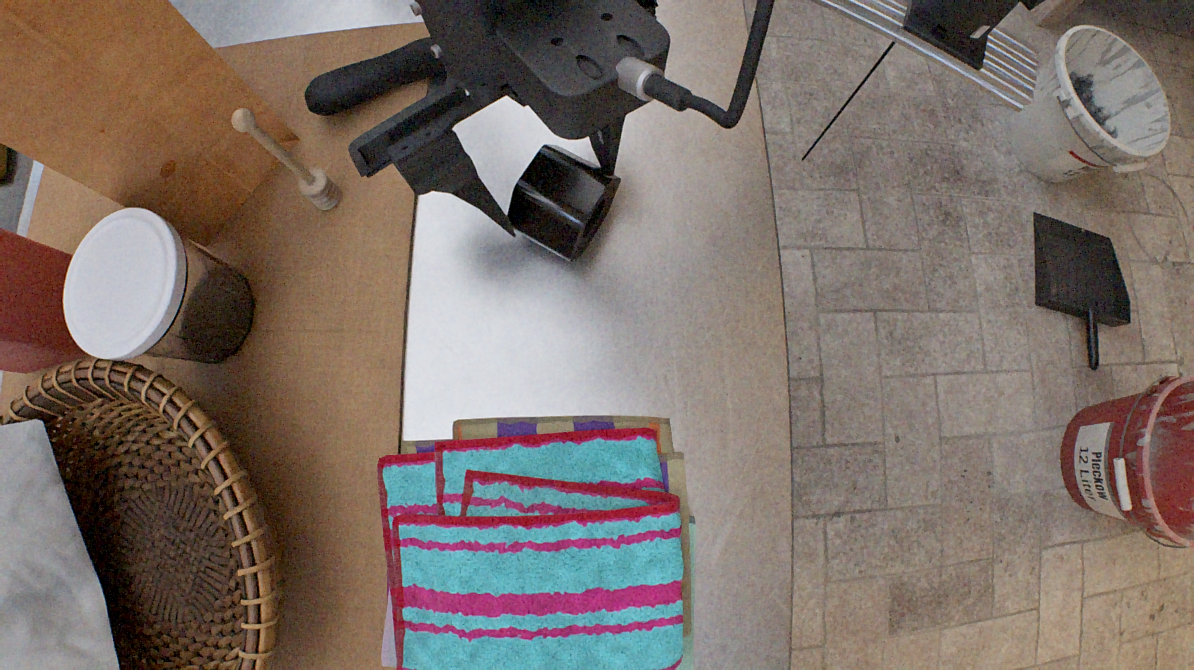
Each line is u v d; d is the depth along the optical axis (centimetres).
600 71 16.3
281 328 33.4
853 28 107.3
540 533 28.8
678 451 32.4
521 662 26.9
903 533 88.6
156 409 24.8
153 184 27.7
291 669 29.5
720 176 35.4
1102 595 84.4
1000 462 90.3
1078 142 84.0
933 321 95.4
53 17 17.0
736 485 32.0
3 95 17.1
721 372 33.2
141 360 33.2
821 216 99.3
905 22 34.6
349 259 34.1
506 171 35.6
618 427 32.4
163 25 21.7
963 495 89.4
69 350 31.3
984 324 95.1
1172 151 102.0
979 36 32.7
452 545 28.8
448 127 23.1
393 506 30.7
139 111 24.2
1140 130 84.4
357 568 30.7
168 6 21.2
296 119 36.1
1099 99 92.7
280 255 34.2
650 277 34.2
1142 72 81.7
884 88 104.4
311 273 34.0
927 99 104.0
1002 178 100.6
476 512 29.5
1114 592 84.3
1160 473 81.4
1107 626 83.1
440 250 34.7
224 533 29.9
